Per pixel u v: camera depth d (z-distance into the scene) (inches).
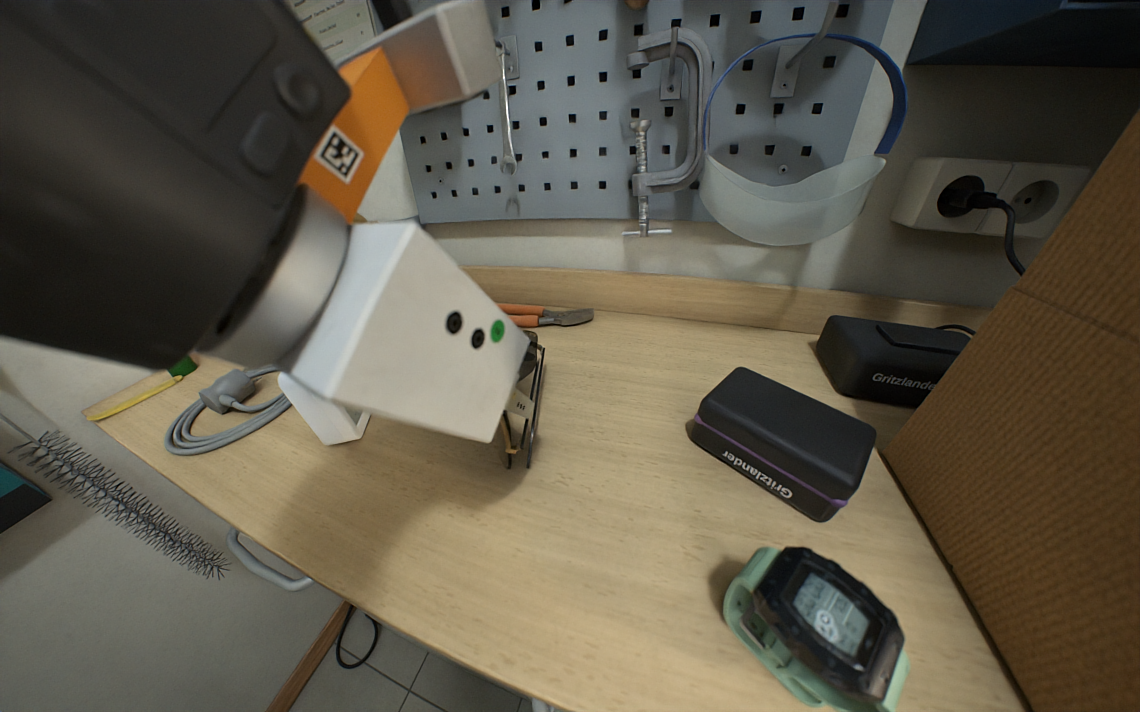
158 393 15.08
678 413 11.45
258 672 24.78
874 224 12.30
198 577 20.33
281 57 2.44
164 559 18.33
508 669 5.74
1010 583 4.81
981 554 5.44
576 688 5.43
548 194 15.95
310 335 3.33
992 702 4.32
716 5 9.77
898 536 6.95
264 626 25.29
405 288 3.39
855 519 7.48
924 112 9.73
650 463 9.75
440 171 16.97
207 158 2.04
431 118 15.39
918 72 9.21
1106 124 7.89
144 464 17.15
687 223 15.19
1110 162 3.92
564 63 12.36
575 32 11.58
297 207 3.19
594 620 6.38
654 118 12.55
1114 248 3.88
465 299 4.29
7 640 11.86
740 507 8.21
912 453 7.69
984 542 5.43
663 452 10.05
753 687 5.13
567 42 12.38
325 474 10.07
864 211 12.19
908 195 10.86
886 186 11.41
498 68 4.03
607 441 10.63
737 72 10.70
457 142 15.75
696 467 9.45
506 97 12.85
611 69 11.99
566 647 6.01
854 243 12.99
